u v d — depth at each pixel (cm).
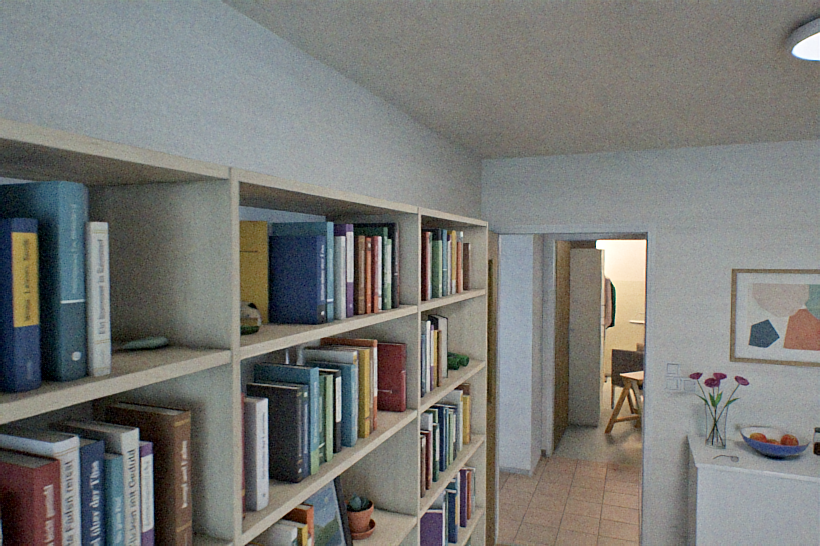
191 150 122.9
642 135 278.8
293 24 144.2
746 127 260.6
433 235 189.8
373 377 142.1
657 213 316.2
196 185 88.4
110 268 95.8
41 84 91.8
